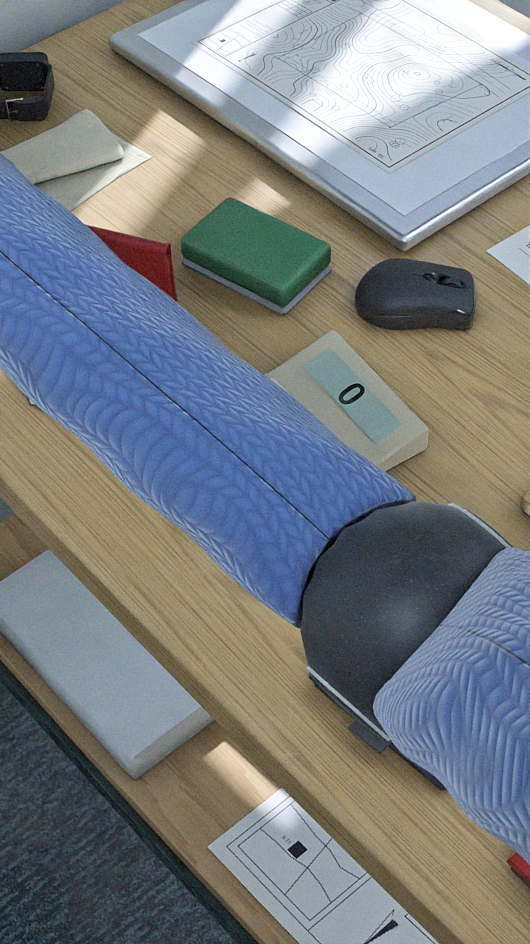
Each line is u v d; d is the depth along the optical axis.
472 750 0.535
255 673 0.973
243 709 0.955
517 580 0.591
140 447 0.741
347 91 1.340
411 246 1.224
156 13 1.469
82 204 1.276
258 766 1.572
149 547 1.039
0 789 1.908
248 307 1.191
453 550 0.686
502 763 0.508
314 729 0.945
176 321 0.764
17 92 1.385
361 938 1.442
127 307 0.758
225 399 0.734
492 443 1.097
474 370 1.145
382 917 1.456
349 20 1.417
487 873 0.879
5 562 1.745
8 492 1.086
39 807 1.891
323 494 0.722
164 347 0.745
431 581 0.676
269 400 0.744
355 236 1.245
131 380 0.741
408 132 1.301
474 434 1.103
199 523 0.734
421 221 1.225
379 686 0.682
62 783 1.914
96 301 0.757
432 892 0.872
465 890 0.872
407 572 0.678
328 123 1.309
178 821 1.530
